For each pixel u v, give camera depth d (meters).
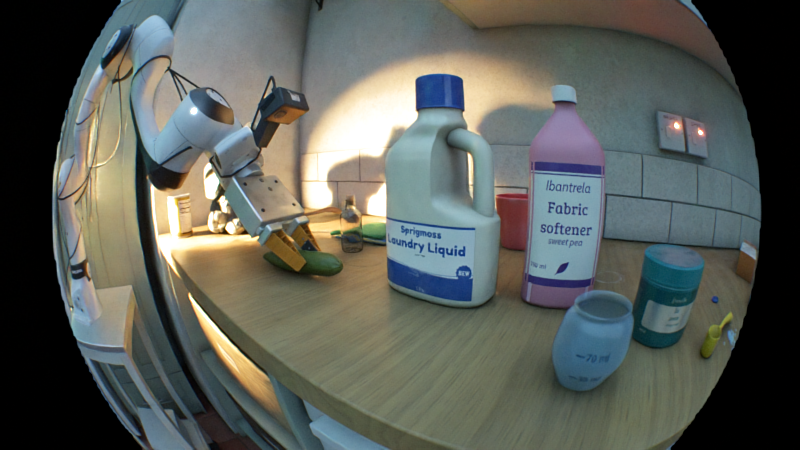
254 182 0.424
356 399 0.181
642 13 0.300
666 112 0.432
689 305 0.146
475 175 0.321
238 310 0.300
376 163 0.908
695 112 0.359
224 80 0.791
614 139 0.541
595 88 0.544
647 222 0.507
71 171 0.172
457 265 0.318
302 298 0.352
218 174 0.402
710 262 0.291
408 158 0.337
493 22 0.621
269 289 0.371
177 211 0.600
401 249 0.360
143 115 0.313
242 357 0.439
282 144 1.049
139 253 0.686
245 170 0.421
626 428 0.092
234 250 0.543
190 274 0.387
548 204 0.293
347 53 0.930
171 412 0.474
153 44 0.263
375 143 0.912
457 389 0.191
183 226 0.616
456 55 0.727
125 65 0.273
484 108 0.713
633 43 0.438
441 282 0.330
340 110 0.975
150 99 0.335
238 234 0.683
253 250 0.550
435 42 0.752
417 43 0.783
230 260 0.479
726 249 0.304
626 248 0.492
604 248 0.510
